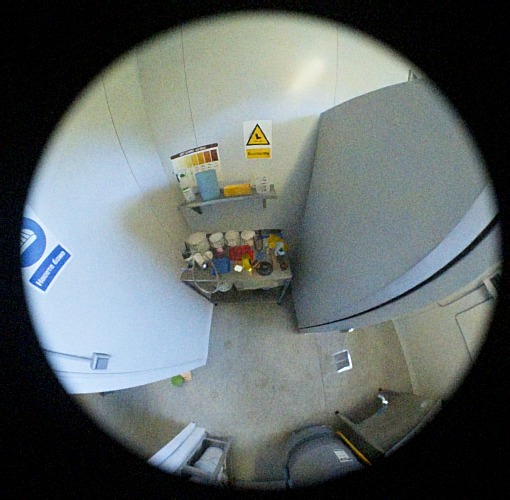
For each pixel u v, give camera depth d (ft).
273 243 3.329
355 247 1.345
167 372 1.301
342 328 1.485
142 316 1.333
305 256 3.392
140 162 1.210
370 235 1.053
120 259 1.093
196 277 2.689
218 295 4.498
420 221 0.421
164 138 1.365
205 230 3.639
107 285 0.796
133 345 0.910
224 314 4.474
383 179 0.707
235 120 1.428
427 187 0.289
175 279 2.594
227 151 1.932
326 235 2.142
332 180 1.639
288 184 2.632
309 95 0.975
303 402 1.834
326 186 1.868
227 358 3.161
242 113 1.327
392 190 0.641
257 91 0.978
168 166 1.896
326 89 0.796
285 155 2.067
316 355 3.081
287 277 2.657
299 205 3.119
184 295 2.883
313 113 1.274
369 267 1.085
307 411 1.543
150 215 1.782
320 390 2.061
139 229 1.517
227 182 2.509
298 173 2.397
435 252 0.303
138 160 1.146
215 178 2.070
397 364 1.652
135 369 0.701
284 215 3.385
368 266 1.102
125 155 0.834
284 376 2.656
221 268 2.854
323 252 2.308
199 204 2.272
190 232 3.511
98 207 0.643
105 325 0.583
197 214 3.127
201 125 1.389
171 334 1.948
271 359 3.159
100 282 0.688
